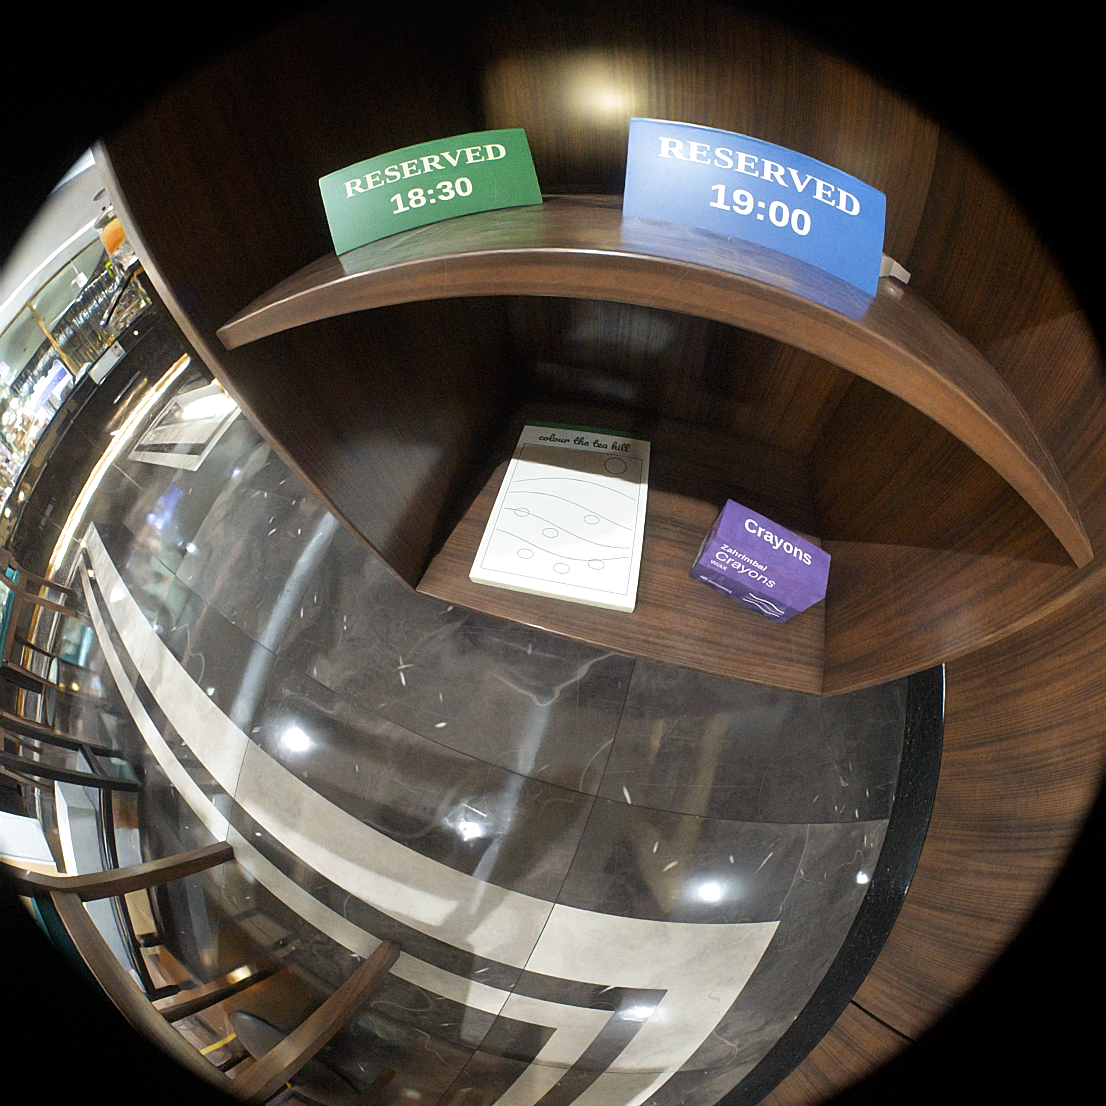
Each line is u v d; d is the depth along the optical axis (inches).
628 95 4.67
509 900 13.39
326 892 13.28
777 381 16.43
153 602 24.83
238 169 2.17
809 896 10.27
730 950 9.73
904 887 5.95
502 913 12.99
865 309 2.39
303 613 22.24
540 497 19.17
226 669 20.68
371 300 3.98
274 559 24.75
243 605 23.12
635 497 18.63
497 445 22.29
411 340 12.05
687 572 17.19
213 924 9.68
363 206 4.49
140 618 24.14
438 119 5.69
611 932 11.86
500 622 20.73
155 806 14.50
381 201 4.53
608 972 10.37
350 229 4.82
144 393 69.25
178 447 39.92
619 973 10.24
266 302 4.33
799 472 19.42
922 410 2.33
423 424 15.00
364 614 21.76
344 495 11.50
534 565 17.40
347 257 4.70
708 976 8.95
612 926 12.06
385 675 19.84
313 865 14.17
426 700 19.00
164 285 2.76
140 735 17.79
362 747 17.90
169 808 14.71
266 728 18.53
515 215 4.50
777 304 2.51
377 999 8.97
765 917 10.41
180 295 3.28
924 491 8.07
